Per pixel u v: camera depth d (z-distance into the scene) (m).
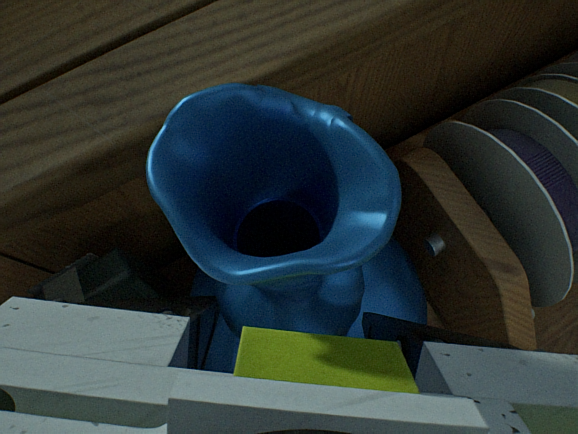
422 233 0.219
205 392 0.058
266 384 0.061
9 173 0.126
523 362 0.095
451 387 0.083
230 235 0.098
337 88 0.235
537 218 0.169
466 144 0.190
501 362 0.094
